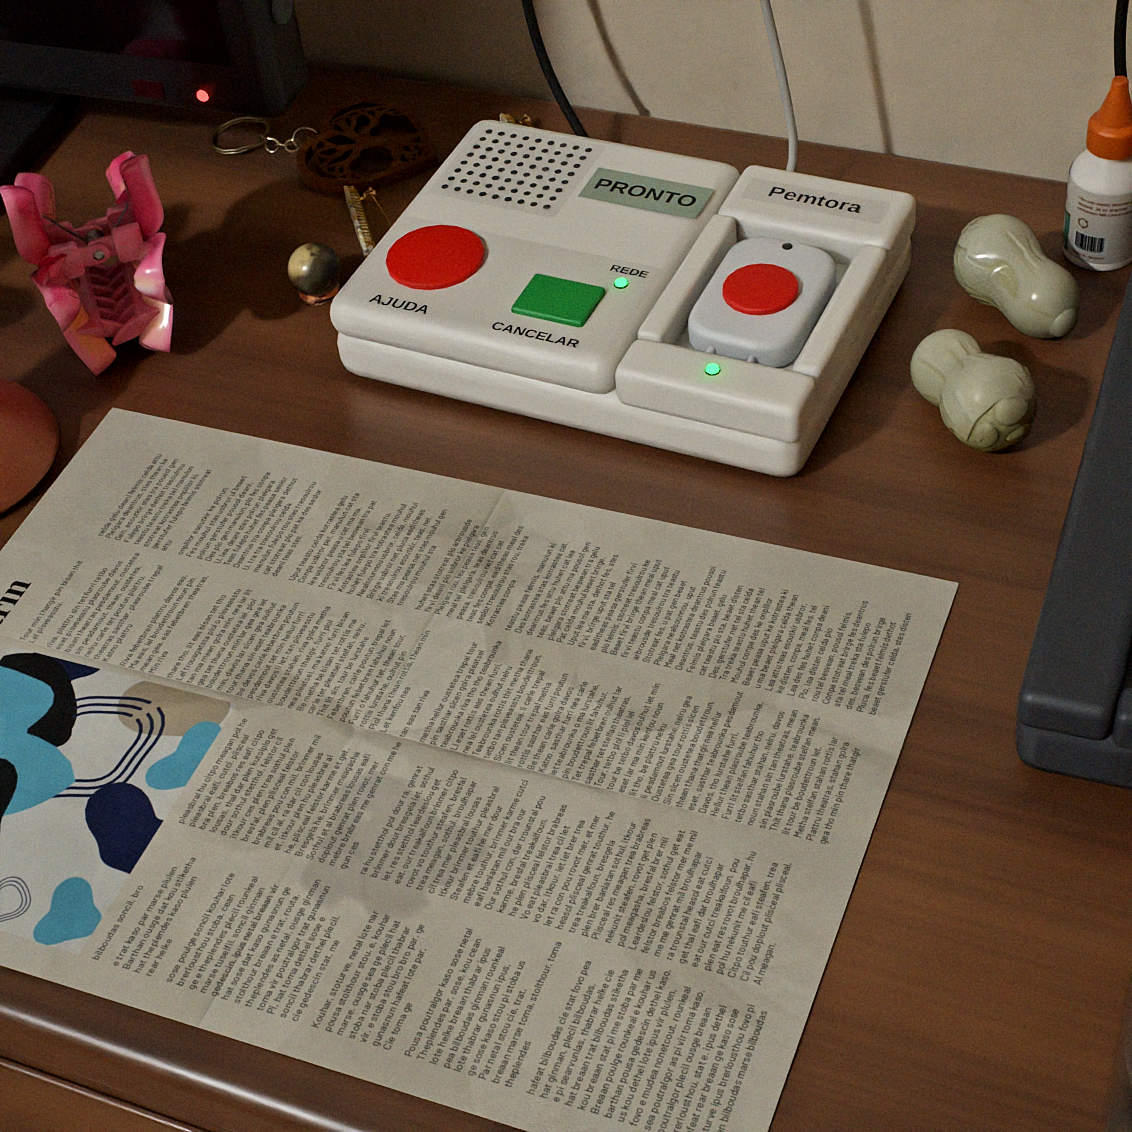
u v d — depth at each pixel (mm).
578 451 673
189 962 546
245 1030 530
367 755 590
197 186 800
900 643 601
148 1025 535
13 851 578
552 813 570
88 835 580
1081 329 692
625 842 560
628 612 620
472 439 682
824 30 762
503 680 605
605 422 666
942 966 525
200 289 754
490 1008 528
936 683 590
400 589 636
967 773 567
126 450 694
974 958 525
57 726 609
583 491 660
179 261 767
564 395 667
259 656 622
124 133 831
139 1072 530
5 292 764
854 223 689
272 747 596
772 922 538
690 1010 522
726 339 654
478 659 612
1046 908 534
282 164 805
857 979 524
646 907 545
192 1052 528
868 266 672
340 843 569
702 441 653
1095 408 618
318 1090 517
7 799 592
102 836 579
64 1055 542
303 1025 529
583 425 672
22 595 650
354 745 593
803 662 599
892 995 520
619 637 613
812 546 633
